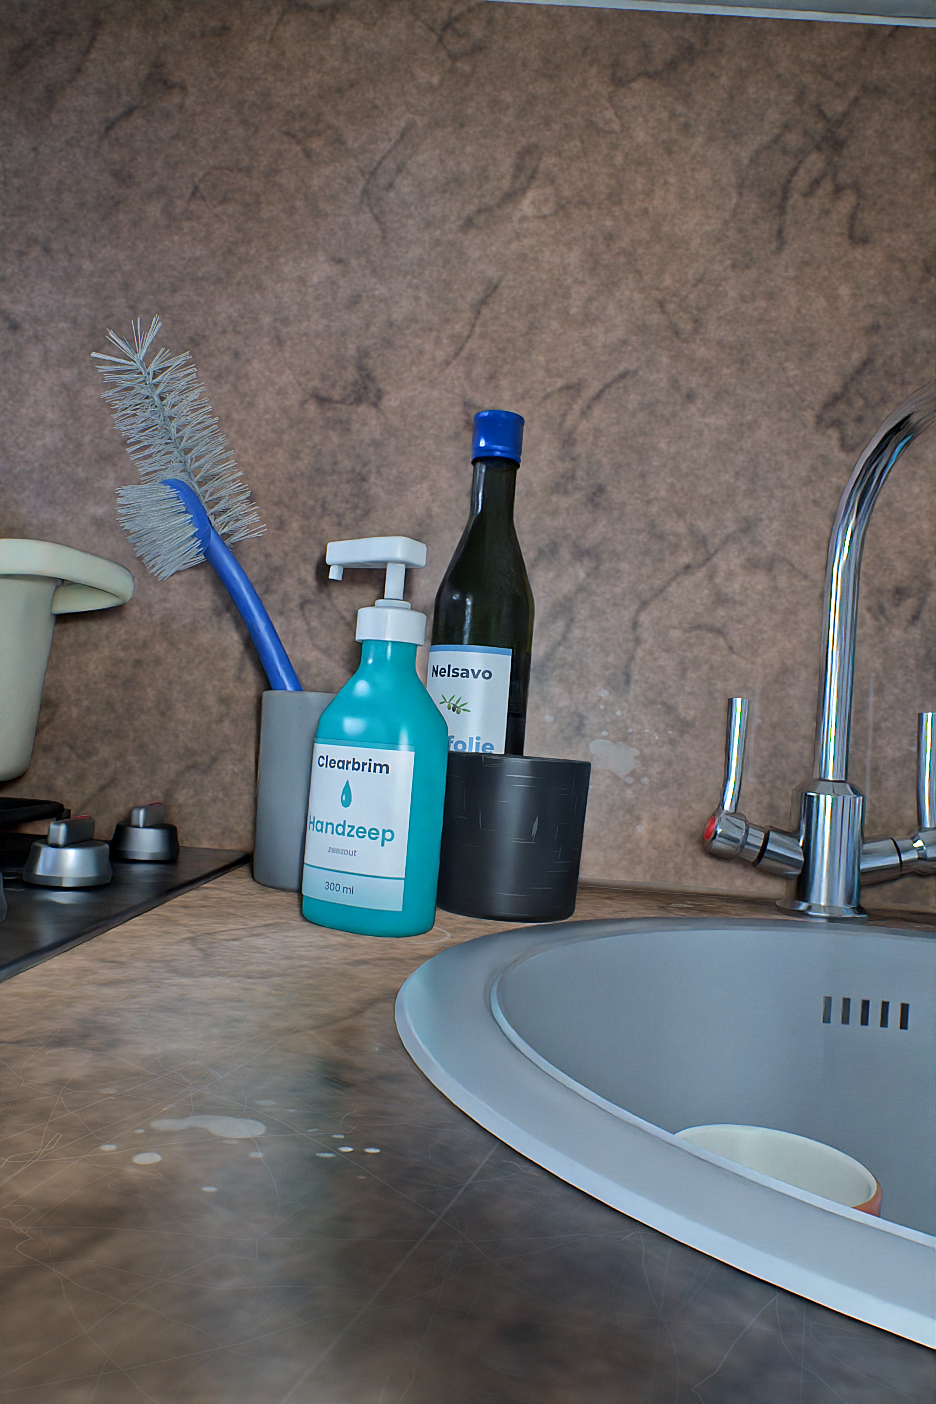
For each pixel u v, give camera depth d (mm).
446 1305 159
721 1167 213
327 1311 155
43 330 687
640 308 679
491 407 678
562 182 684
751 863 661
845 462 671
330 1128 226
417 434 678
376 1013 321
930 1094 520
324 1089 250
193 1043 277
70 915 406
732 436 674
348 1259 170
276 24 693
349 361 682
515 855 502
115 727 674
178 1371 138
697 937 509
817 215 679
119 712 674
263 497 679
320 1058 273
